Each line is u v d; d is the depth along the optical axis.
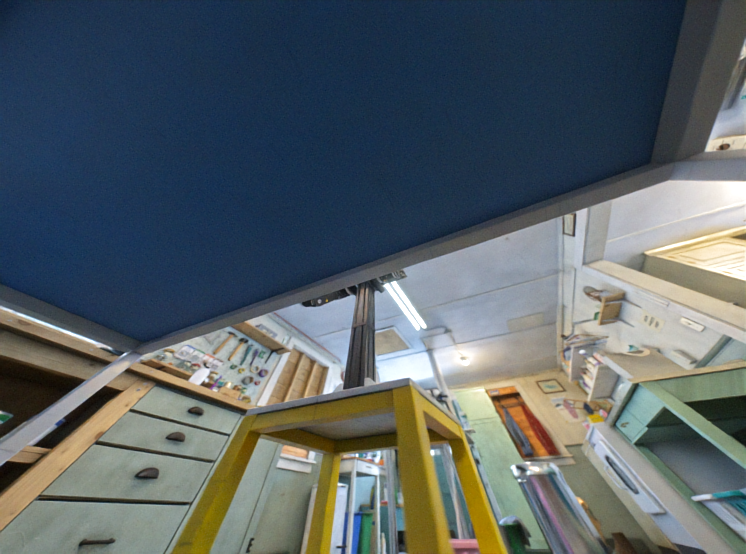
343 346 3.393
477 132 0.371
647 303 1.607
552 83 0.330
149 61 0.309
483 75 0.323
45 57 0.305
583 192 0.411
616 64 0.317
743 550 1.163
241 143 0.377
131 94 0.333
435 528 0.198
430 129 0.367
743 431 1.428
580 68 0.320
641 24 0.292
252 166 0.402
